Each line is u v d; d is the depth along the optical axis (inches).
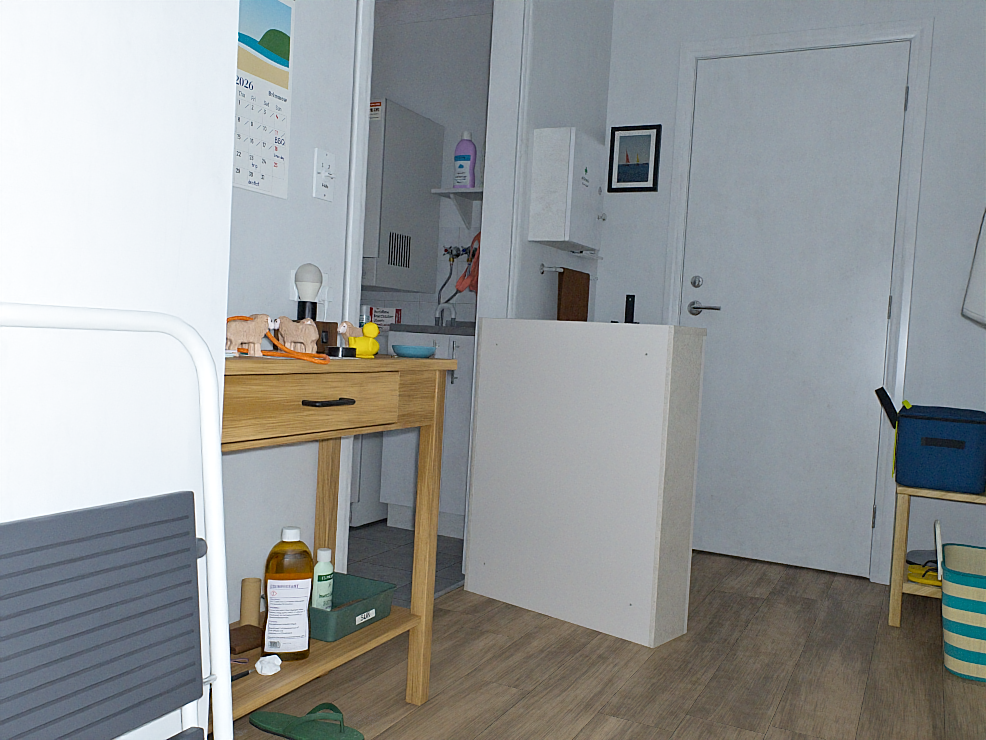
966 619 94.52
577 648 97.23
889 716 84.08
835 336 135.71
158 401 39.26
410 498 146.73
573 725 77.91
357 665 88.81
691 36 144.89
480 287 122.82
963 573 93.95
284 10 76.88
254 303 76.25
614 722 79.01
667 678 90.09
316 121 82.05
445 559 131.84
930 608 121.17
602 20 146.33
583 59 140.06
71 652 33.36
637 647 98.67
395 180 150.67
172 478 40.30
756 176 140.59
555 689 85.59
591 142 128.55
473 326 162.88
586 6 139.62
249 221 75.02
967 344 127.92
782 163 138.83
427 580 79.70
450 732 75.19
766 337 140.21
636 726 78.46
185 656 38.28
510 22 120.29
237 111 72.61
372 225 147.49
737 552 142.64
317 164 82.04
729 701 85.22
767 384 140.23
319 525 84.77
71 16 34.18
